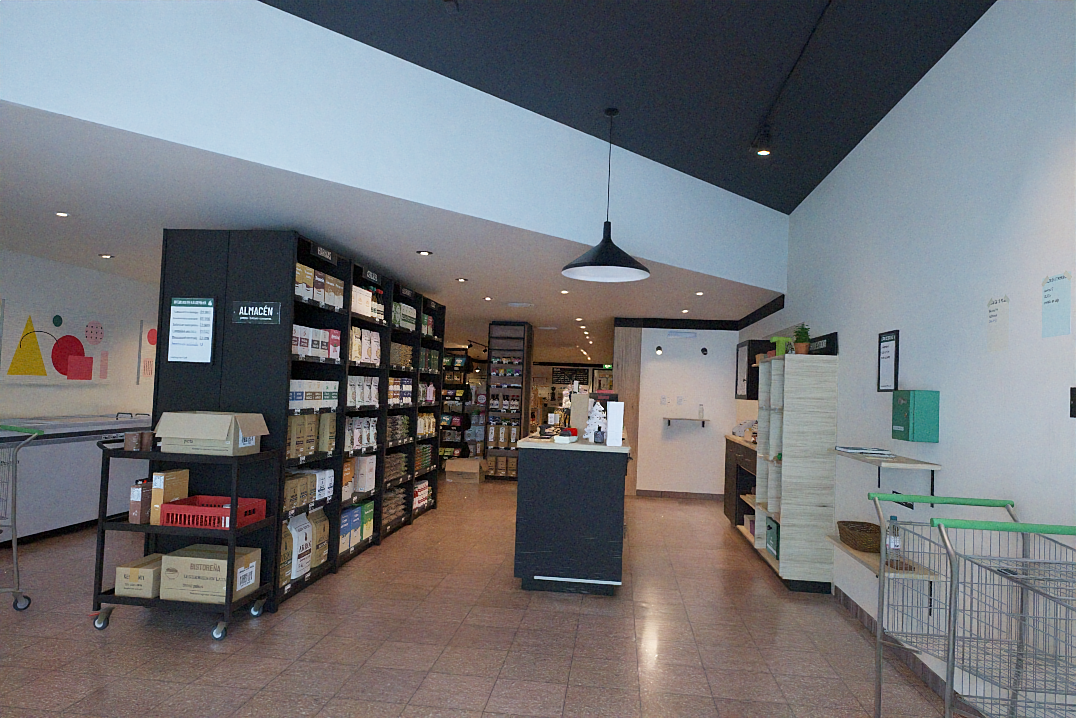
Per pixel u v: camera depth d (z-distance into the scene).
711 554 5.457
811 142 4.302
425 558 4.972
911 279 3.432
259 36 2.942
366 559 4.877
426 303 6.759
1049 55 2.370
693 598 4.257
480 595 4.144
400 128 3.408
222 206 3.766
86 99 2.520
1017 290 2.510
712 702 2.824
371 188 3.301
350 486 4.776
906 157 3.547
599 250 3.793
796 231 5.748
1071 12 2.260
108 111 2.567
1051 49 2.360
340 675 2.939
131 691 2.714
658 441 8.414
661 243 4.818
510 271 5.496
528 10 2.929
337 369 4.545
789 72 3.392
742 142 4.349
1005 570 1.699
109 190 3.528
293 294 3.762
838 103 3.723
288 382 3.742
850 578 4.151
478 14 2.977
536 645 3.373
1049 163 2.348
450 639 3.407
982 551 2.683
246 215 3.953
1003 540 2.542
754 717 2.706
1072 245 2.212
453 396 9.514
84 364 6.217
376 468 5.337
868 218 4.067
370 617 3.679
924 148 3.337
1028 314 2.437
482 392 11.775
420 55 3.369
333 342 4.403
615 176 4.490
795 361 4.546
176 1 2.724
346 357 4.530
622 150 4.537
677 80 3.527
